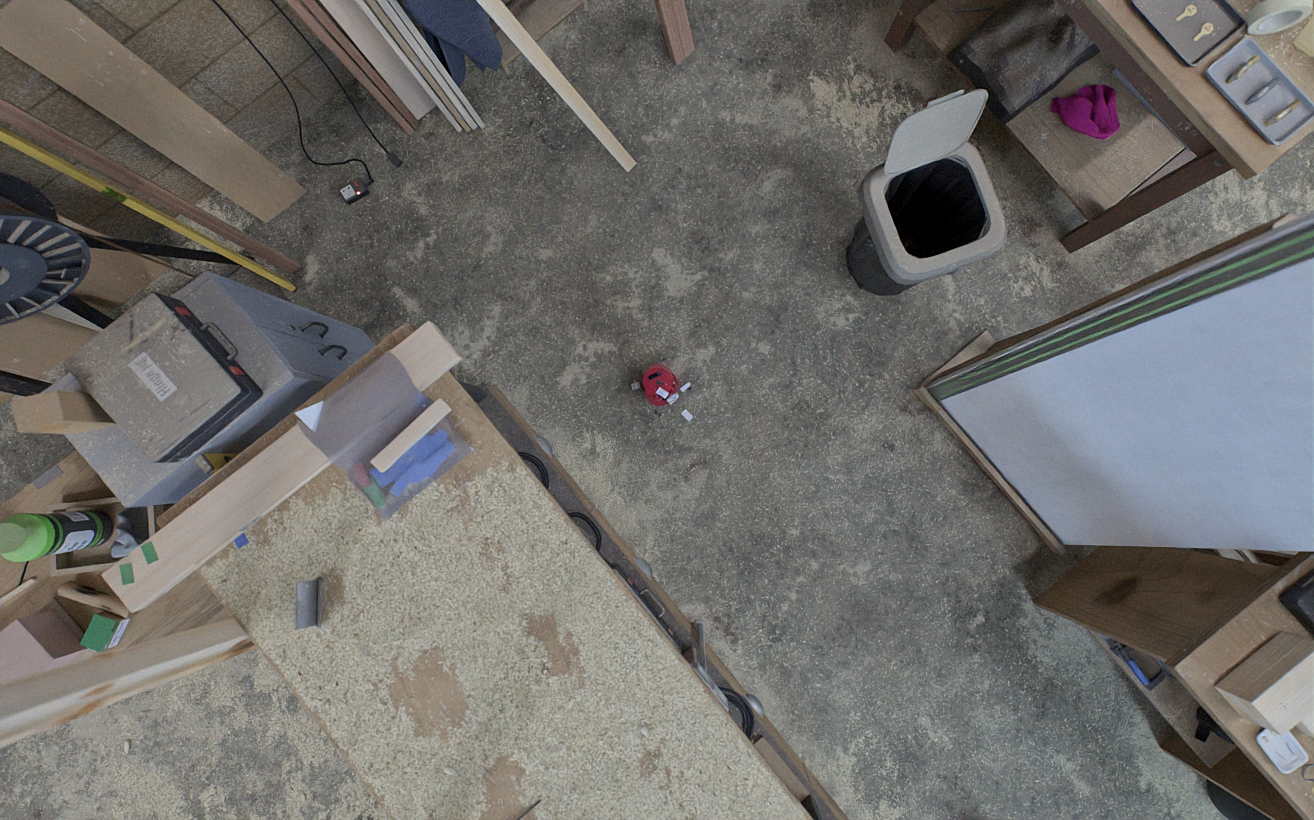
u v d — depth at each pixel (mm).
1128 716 2674
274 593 1836
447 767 1804
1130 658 2440
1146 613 2186
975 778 2663
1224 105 1901
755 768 1810
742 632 2695
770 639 2693
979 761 2666
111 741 2682
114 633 2065
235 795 2670
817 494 2723
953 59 2548
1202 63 1908
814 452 2732
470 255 2780
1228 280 1469
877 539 2713
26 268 1921
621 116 2809
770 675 2686
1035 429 2328
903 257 2183
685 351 2756
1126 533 2313
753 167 2796
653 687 1819
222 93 2480
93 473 2127
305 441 1811
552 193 2793
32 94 2096
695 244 2780
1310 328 1421
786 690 2683
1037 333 2091
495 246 2782
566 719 1818
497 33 2749
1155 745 2669
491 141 2805
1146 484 2083
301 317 2229
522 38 2072
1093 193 2561
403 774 1812
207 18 2236
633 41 2826
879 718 2676
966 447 2688
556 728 1815
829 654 2689
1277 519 1798
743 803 1803
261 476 1807
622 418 2742
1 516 2121
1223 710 1844
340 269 2778
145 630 2101
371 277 2776
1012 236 2777
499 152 2803
